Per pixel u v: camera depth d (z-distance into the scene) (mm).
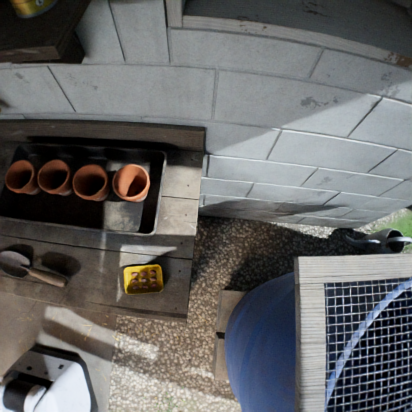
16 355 1378
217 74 564
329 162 877
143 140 826
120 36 476
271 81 561
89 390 1262
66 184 731
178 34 464
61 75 582
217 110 684
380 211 1292
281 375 384
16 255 740
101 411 1305
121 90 633
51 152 837
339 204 1258
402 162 801
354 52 441
